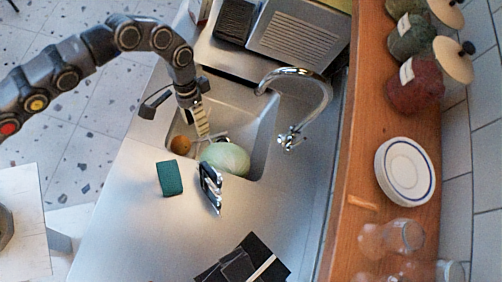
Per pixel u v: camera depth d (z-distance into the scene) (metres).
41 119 1.917
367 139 0.463
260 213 0.892
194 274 0.834
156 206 0.883
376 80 0.499
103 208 0.873
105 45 0.409
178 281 0.827
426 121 0.483
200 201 0.893
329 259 0.413
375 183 0.442
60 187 1.800
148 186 0.898
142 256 0.841
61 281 1.640
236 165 0.952
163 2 2.243
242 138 1.166
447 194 0.433
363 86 0.493
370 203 0.428
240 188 0.910
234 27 1.035
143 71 2.053
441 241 0.418
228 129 1.174
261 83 0.745
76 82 0.426
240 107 1.189
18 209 0.846
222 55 1.044
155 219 0.872
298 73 0.662
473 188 0.385
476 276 0.334
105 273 0.824
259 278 0.792
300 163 0.944
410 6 0.497
